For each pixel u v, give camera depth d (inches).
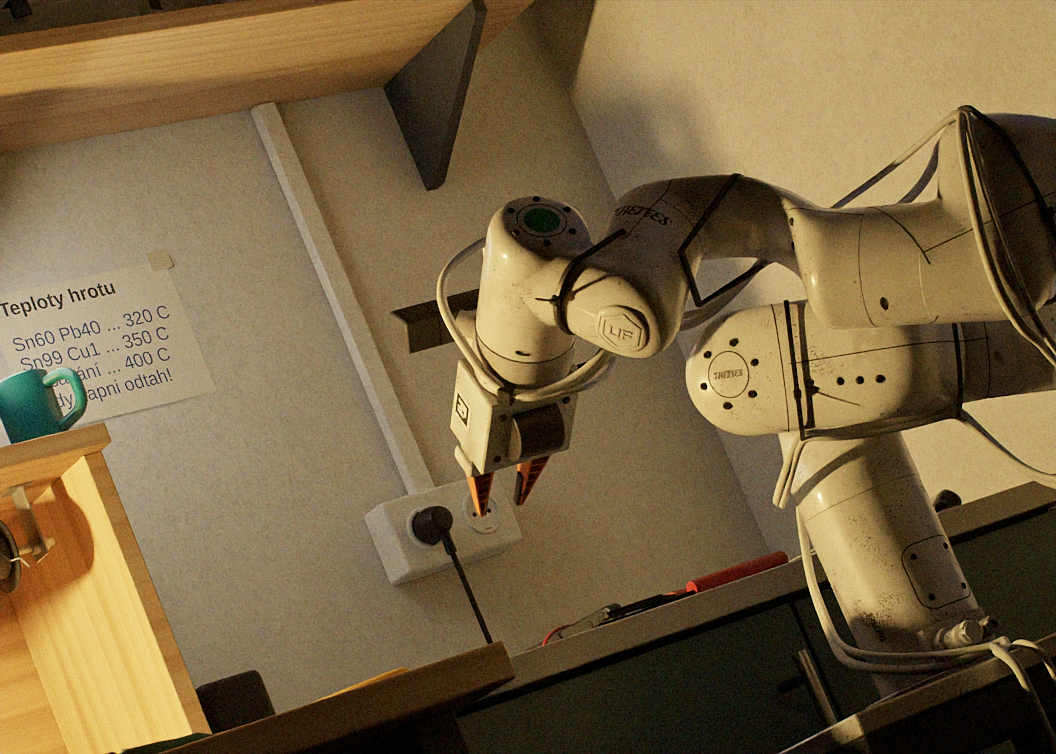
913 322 76.31
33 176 112.32
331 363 116.18
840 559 82.90
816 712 92.30
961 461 113.93
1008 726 75.18
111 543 96.79
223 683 100.73
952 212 75.14
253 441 112.79
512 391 81.29
